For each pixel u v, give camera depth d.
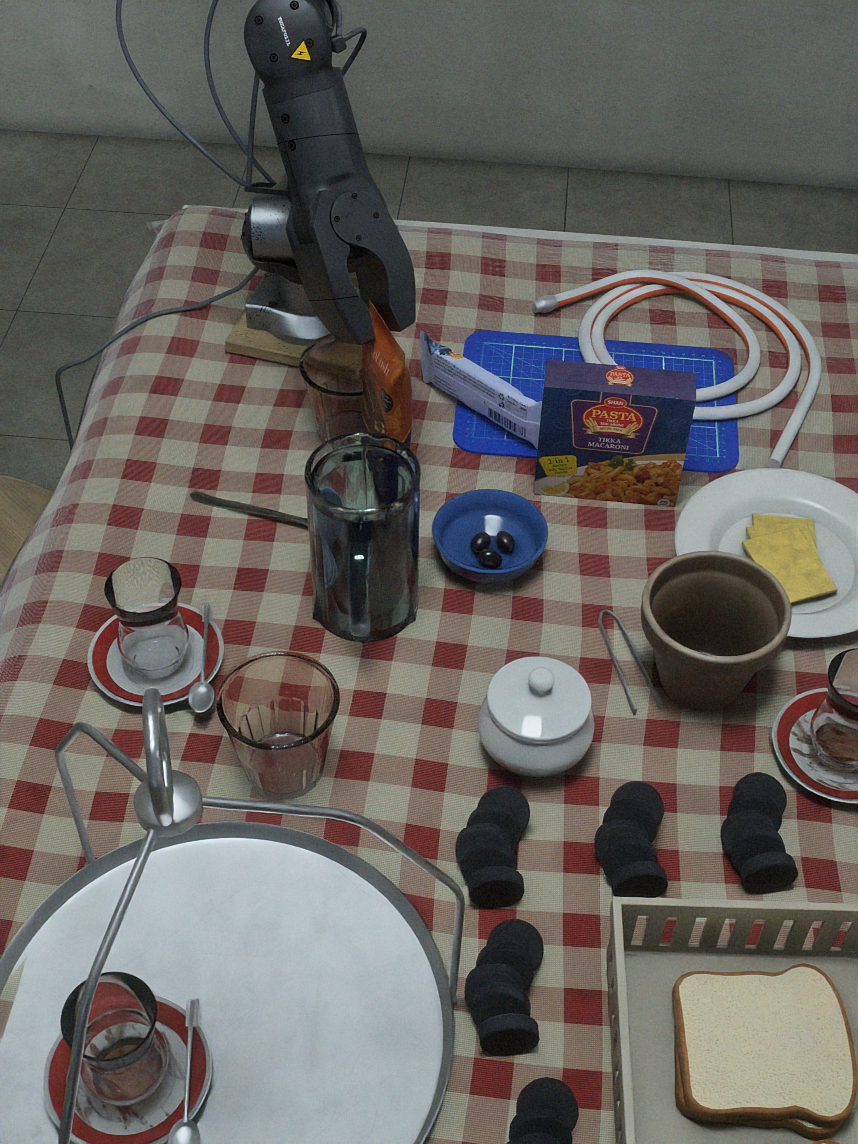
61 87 3.017
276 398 1.429
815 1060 0.957
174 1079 0.963
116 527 1.301
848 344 1.496
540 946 1.015
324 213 1.156
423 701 1.187
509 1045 0.976
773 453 1.371
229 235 1.594
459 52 2.876
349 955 1.032
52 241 2.838
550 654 1.222
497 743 1.103
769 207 2.959
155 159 3.035
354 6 2.826
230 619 1.240
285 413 1.414
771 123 2.921
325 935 1.042
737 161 2.992
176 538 1.300
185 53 2.934
